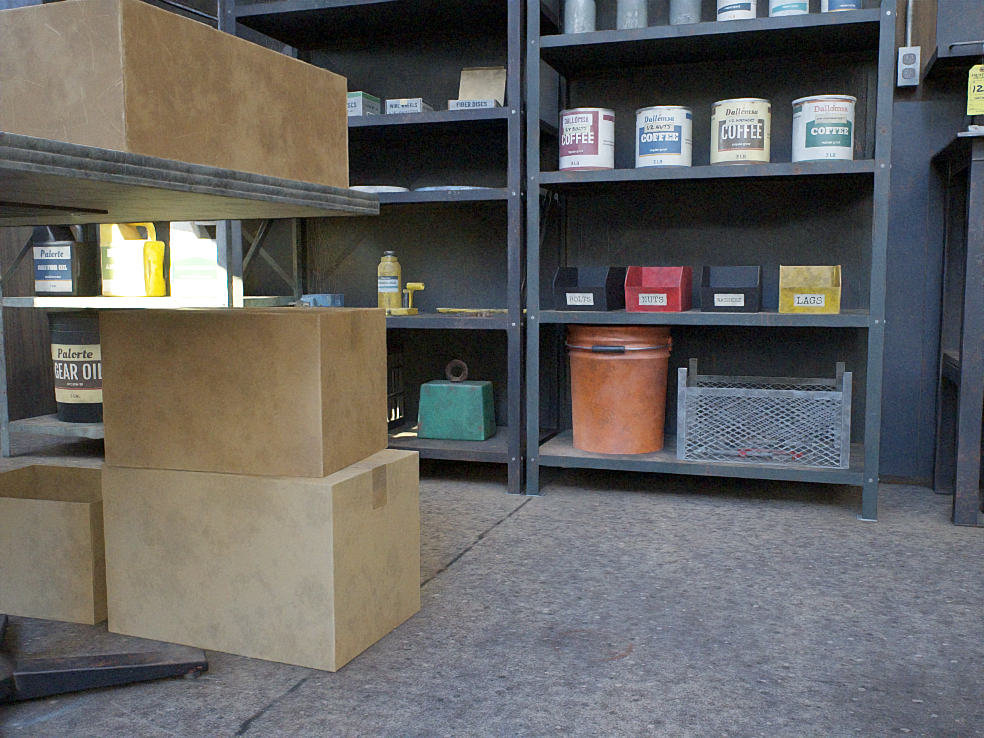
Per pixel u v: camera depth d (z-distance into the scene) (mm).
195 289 3119
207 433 1529
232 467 1523
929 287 2710
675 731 1281
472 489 2744
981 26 2608
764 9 2778
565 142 2613
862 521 2378
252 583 1517
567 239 3022
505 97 3046
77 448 3417
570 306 2644
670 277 2789
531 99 2552
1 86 1085
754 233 2846
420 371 3228
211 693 1401
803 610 1745
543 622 1687
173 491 1561
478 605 1775
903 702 1367
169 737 1267
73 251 3186
